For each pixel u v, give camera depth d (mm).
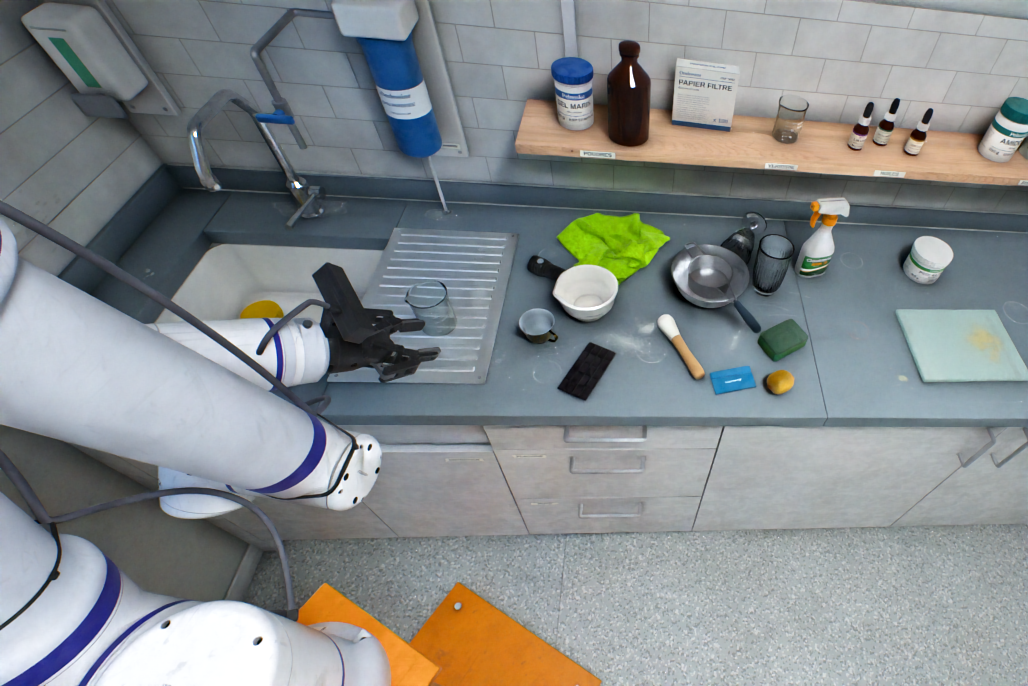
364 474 711
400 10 932
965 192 1446
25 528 476
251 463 541
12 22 937
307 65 1089
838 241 1443
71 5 953
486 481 1313
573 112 1069
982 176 1179
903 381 1177
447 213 1331
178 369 442
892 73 1172
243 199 1284
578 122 1088
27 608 472
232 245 1249
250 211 1262
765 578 1742
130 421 415
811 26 1085
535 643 1547
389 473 1246
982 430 1247
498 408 1025
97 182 1091
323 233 1247
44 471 1018
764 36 1095
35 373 346
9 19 932
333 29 1039
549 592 1644
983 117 1270
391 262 1210
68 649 500
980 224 1528
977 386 1193
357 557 1642
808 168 1136
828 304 1294
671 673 1551
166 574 1293
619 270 1256
